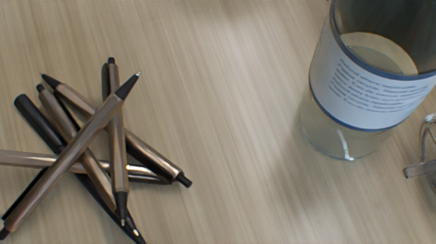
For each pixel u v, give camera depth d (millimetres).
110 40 407
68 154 339
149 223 358
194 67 400
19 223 347
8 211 349
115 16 415
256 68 400
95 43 406
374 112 289
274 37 409
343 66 267
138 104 389
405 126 384
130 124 383
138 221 359
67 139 356
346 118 305
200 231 356
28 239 354
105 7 418
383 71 251
